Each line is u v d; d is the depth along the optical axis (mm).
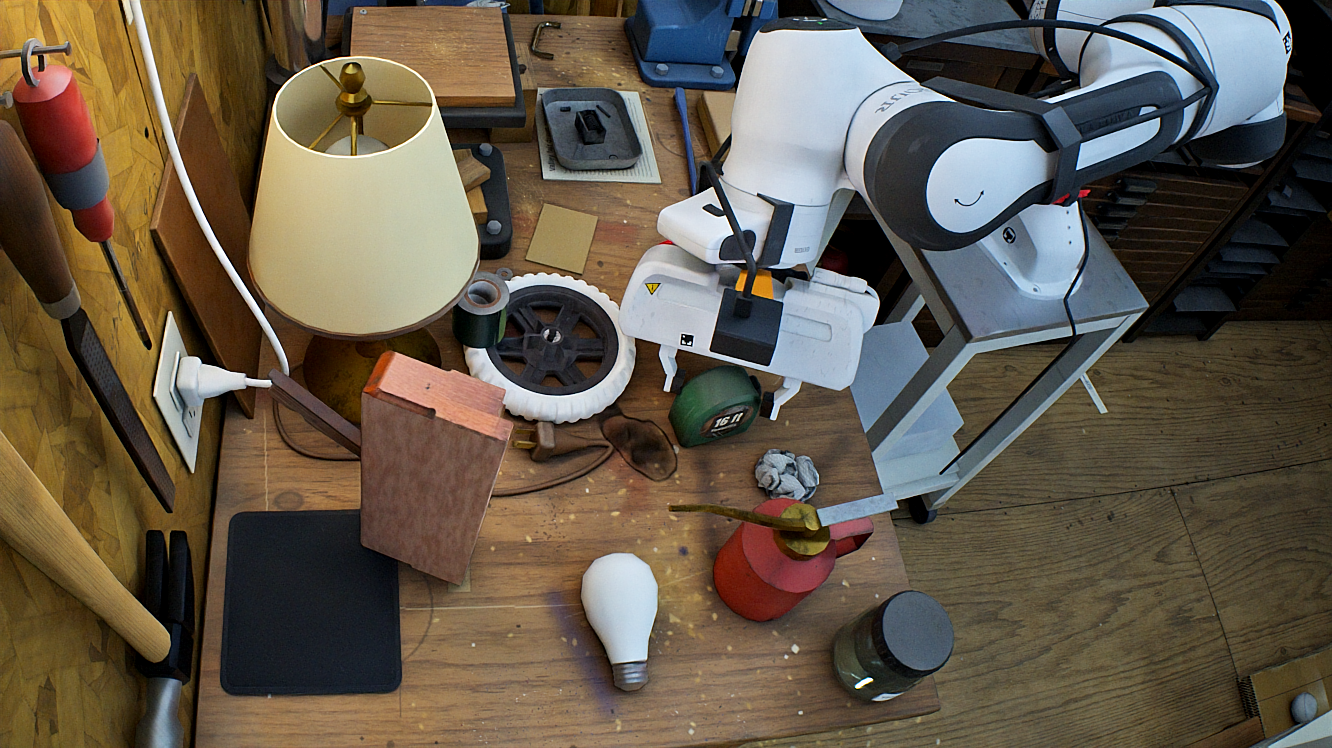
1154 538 1577
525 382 730
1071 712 1363
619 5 1163
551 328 761
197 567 638
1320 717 1014
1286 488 1632
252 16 896
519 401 719
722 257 576
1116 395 1815
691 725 584
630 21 1086
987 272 1035
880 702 587
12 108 330
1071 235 977
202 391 573
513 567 660
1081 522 1612
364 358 736
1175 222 1509
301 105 578
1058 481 1675
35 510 289
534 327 778
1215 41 454
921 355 1493
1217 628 1432
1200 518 1599
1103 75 468
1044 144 456
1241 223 1502
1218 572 1513
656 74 1016
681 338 670
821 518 553
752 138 570
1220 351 1903
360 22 744
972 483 1679
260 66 956
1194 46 456
